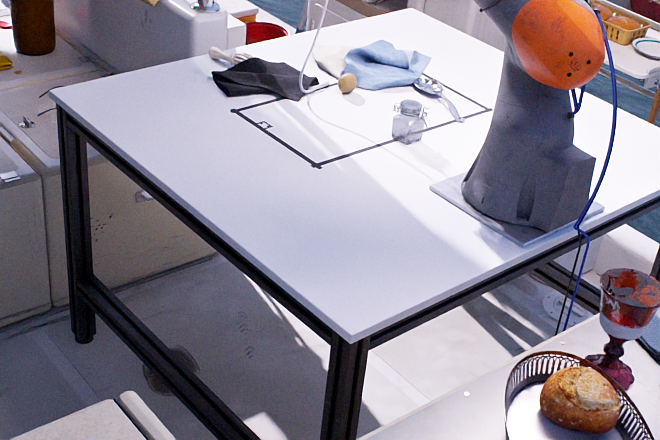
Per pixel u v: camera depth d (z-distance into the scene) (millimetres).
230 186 2049
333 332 1742
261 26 4257
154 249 2941
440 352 2839
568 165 1938
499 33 3230
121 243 2848
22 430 2428
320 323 1785
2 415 2462
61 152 2407
